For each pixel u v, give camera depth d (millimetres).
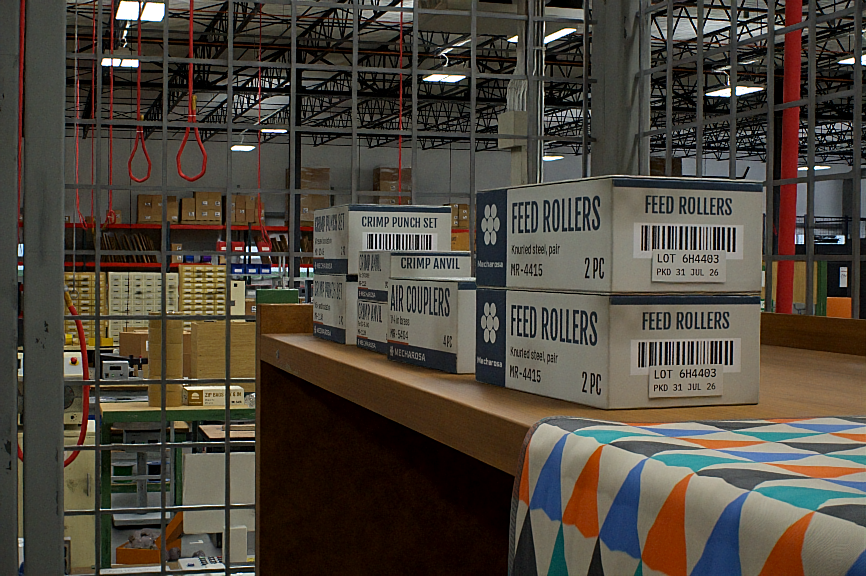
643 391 455
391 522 934
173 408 4004
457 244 11667
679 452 331
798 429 394
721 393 466
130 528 9072
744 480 290
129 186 1016
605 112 1108
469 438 463
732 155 927
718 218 464
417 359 635
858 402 482
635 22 1085
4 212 975
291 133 1048
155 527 9120
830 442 366
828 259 818
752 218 470
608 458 345
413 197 1077
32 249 982
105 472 4112
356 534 927
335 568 923
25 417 983
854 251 785
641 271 453
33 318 983
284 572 913
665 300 457
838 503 259
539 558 377
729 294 467
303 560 917
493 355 538
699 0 973
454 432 480
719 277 465
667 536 304
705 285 463
